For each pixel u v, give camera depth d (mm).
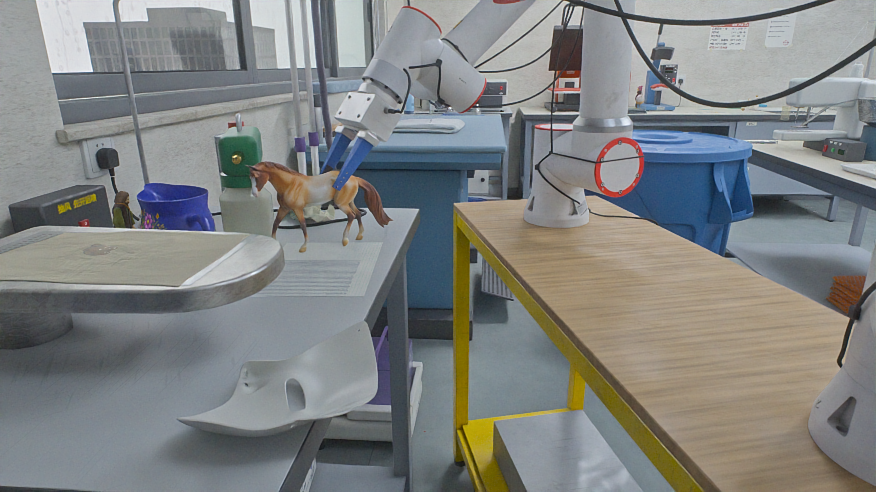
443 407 1959
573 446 1374
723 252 2186
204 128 1450
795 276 2483
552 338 823
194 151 1403
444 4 4631
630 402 604
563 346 784
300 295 745
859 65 2491
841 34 4447
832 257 2721
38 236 669
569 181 1155
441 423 1872
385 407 1673
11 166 866
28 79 894
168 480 414
